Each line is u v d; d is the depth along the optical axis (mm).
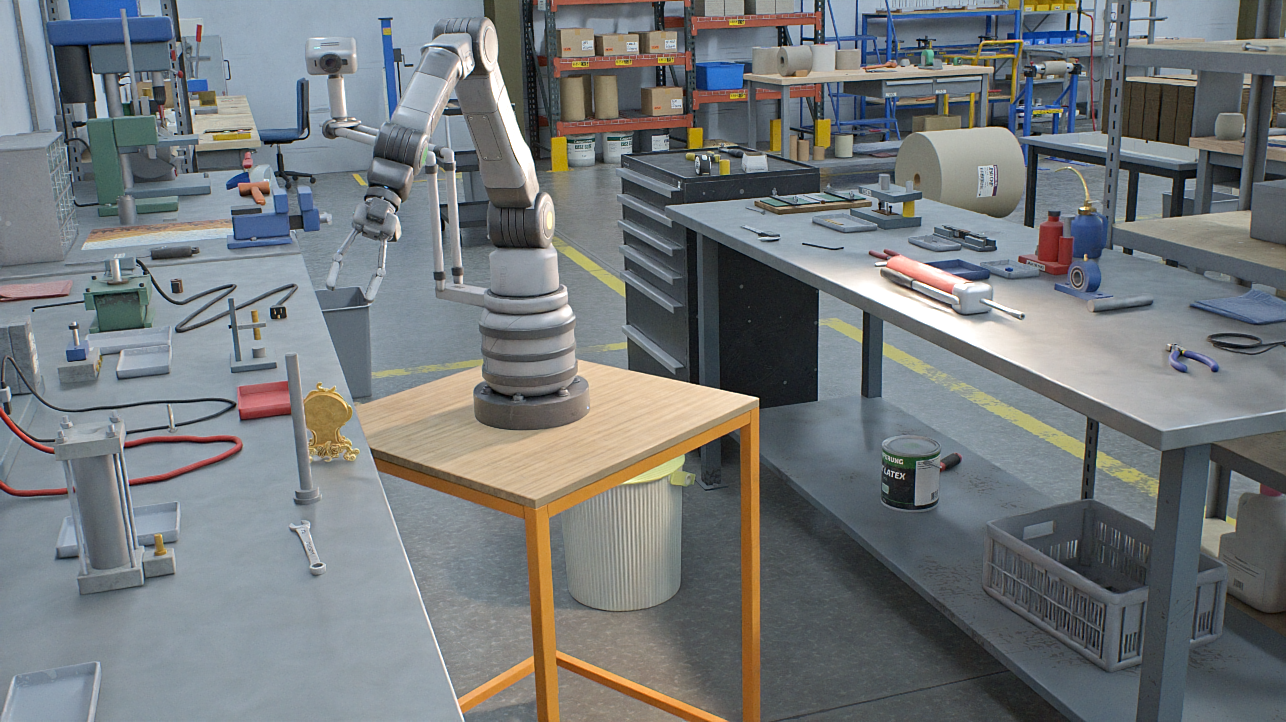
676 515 3250
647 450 2026
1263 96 3110
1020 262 2884
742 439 2272
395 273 7291
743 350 4104
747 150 4548
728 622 3163
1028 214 6570
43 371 2291
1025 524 2782
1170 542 1951
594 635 3120
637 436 2081
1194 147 5319
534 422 2124
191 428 1956
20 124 3880
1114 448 4236
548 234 2115
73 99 4204
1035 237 3181
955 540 3056
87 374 2222
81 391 2164
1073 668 2472
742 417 2227
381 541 1527
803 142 9850
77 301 2812
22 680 1216
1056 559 2847
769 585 3350
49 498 1694
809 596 3283
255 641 1297
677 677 2917
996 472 3468
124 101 7931
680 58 11385
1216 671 2443
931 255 3012
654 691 2614
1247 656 2493
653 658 3004
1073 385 2022
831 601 3252
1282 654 2495
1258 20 3054
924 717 2725
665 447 2063
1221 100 5316
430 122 1668
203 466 1789
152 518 1609
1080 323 2382
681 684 2887
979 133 8069
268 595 1397
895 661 2954
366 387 5030
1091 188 9420
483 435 2110
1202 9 14117
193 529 1579
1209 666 2462
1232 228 2971
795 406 4065
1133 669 2461
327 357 2320
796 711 2765
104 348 2381
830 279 2802
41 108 4359
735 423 2212
